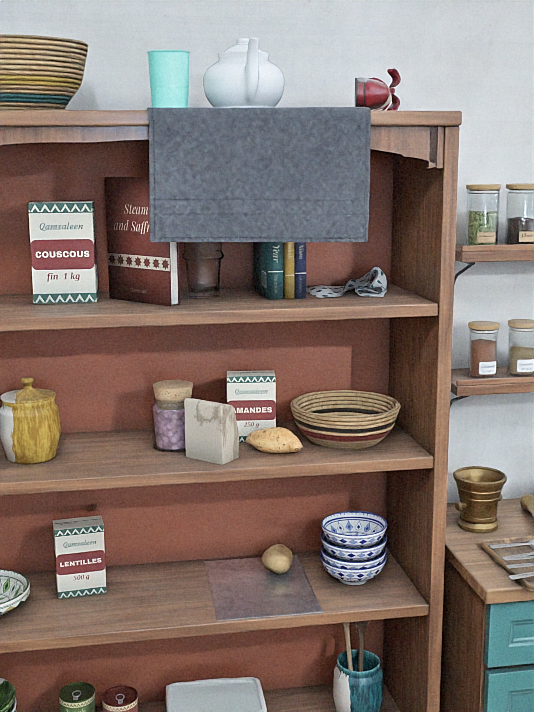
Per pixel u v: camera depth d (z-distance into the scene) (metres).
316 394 2.023
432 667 1.927
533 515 2.067
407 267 1.951
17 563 2.055
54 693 2.130
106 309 1.732
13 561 2.052
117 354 1.999
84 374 1.996
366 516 2.048
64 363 1.984
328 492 2.144
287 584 1.993
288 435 1.842
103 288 1.966
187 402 1.820
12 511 2.029
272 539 2.144
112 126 1.612
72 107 1.894
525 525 2.068
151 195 1.620
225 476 1.773
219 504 2.105
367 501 2.164
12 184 1.894
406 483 2.017
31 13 1.846
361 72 1.976
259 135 1.633
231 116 1.619
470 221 1.989
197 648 2.167
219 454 1.797
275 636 2.194
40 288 1.800
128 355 2.004
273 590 1.966
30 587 1.988
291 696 2.190
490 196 2.078
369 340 2.087
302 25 1.937
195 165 1.623
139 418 2.035
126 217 1.797
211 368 2.040
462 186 2.062
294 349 2.062
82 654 2.123
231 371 1.947
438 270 1.771
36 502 2.034
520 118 2.053
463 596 1.912
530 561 1.870
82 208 1.777
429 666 1.925
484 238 1.973
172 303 1.766
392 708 2.140
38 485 1.716
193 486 2.087
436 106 2.017
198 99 1.932
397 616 1.894
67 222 1.779
